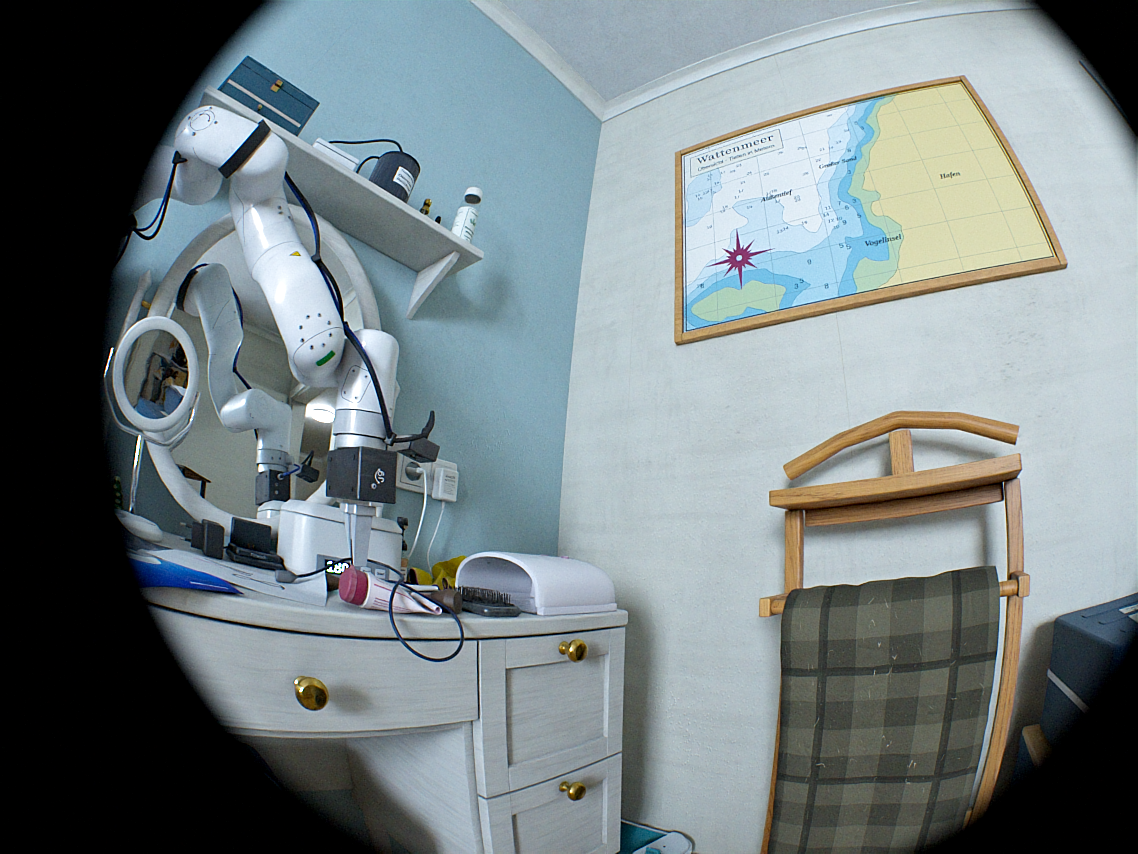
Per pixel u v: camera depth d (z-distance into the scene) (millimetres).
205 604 231
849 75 1193
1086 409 653
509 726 479
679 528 1061
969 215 884
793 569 762
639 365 1265
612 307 1382
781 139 1237
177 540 399
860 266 1005
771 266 1131
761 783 745
